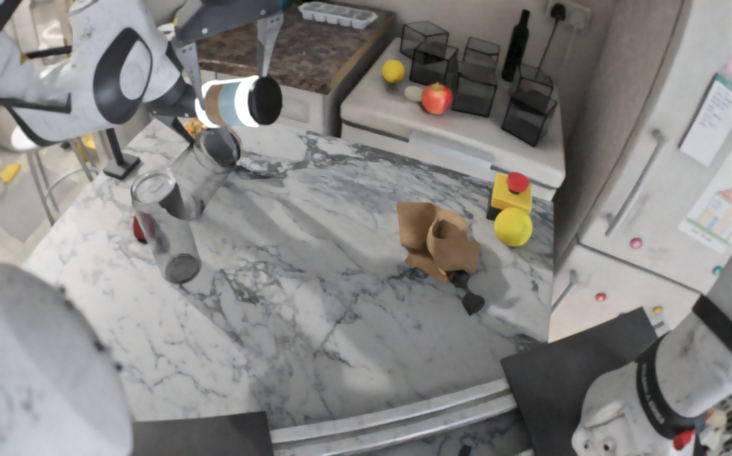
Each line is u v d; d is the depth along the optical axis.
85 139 2.036
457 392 0.473
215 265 0.625
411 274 0.635
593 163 1.011
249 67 1.028
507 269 0.649
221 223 0.679
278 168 0.772
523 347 0.558
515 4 1.166
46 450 0.086
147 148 0.799
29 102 0.341
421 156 1.058
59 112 0.360
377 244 0.669
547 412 0.446
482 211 0.730
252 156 0.792
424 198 0.742
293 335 0.559
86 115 0.373
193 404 0.481
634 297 1.025
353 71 1.200
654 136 0.703
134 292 0.581
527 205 0.671
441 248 0.586
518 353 0.502
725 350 0.245
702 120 0.607
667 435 0.306
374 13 1.241
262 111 0.484
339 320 0.578
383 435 0.436
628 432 0.349
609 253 0.967
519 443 0.463
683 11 0.508
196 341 0.540
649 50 0.691
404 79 1.133
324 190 0.741
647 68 0.700
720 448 1.029
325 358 0.539
